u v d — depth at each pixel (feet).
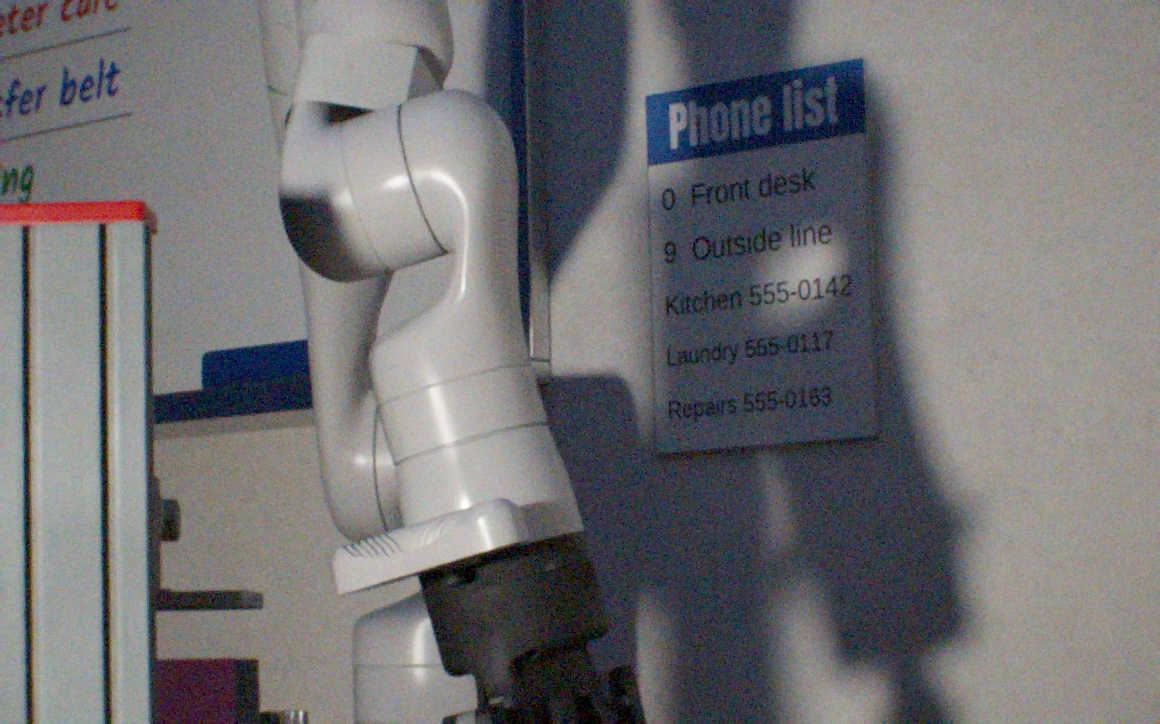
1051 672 5.103
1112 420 5.056
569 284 5.869
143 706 3.571
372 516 5.140
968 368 5.253
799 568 5.465
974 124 5.276
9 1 7.002
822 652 5.419
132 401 3.608
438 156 4.050
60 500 3.596
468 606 4.009
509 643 3.988
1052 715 5.096
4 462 3.600
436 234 4.094
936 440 5.288
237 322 6.415
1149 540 4.995
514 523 3.869
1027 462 5.162
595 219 5.836
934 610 5.267
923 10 5.362
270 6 4.832
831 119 5.469
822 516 5.439
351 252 4.103
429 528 3.901
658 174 5.727
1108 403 5.064
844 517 5.407
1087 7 5.137
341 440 5.106
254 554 6.402
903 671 5.302
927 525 5.289
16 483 3.598
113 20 6.749
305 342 5.965
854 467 5.399
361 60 4.197
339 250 4.099
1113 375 5.061
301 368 5.964
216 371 6.126
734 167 5.608
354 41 4.210
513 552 4.001
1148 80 5.050
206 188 6.507
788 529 5.487
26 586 3.601
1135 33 5.072
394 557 3.918
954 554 5.248
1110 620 5.034
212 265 6.478
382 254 4.113
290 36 4.825
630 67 5.802
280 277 6.337
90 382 3.610
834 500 5.424
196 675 6.124
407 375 4.050
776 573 5.498
